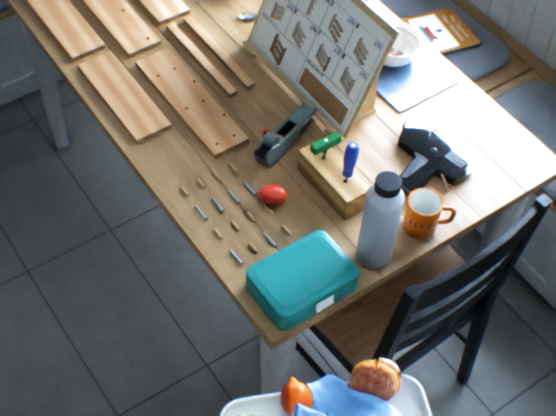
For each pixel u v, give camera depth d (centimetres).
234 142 216.0
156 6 247.0
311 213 205.3
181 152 215.7
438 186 211.3
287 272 187.1
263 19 232.9
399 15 290.6
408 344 201.0
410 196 197.6
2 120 322.1
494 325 274.1
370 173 213.2
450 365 265.1
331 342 218.2
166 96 225.1
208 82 230.9
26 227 292.4
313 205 206.7
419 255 198.8
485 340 270.7
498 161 216.9
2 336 266.7
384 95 228.9
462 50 280.0
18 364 261.0
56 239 289.8
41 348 264.7
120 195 301.9
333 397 175.4
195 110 222.4
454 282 181.5
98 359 263.1
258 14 234.2
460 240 294.1
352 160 194.5
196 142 217.8
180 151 215.9
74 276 281.0
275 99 227.7
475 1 299.1
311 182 210.0
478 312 231.2
